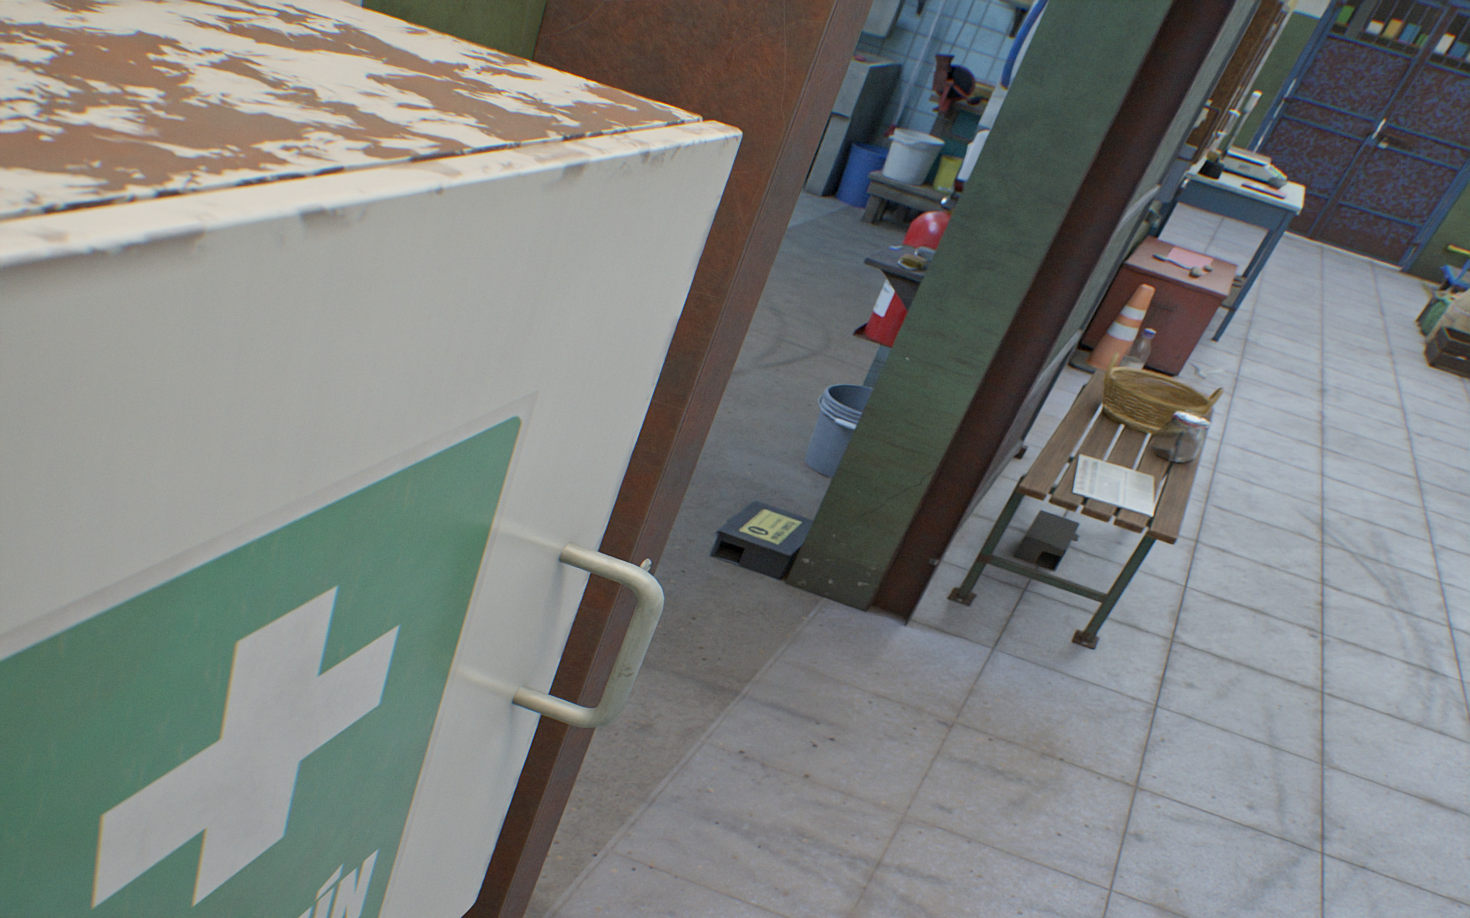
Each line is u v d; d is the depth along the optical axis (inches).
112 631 8.68
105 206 7.43
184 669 9.73
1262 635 148.68
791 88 20.33
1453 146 407.92
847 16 20.48
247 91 10.27
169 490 8.47
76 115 8.58
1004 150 104.81
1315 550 177.58
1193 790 115.86
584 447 15.08
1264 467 204.22
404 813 15.97
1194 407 145.99
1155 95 101.78
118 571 8.43
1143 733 122.32
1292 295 340.20
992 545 132.84
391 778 14.92
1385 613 164.29
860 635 124.50
